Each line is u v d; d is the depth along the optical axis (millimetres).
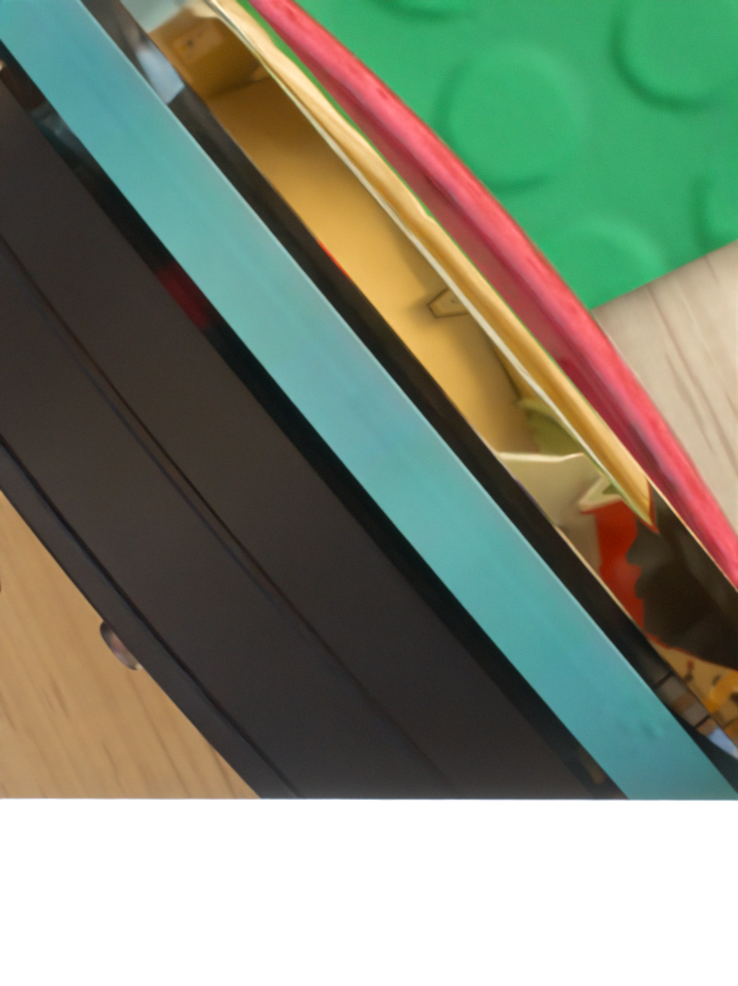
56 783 296
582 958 88
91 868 93
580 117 286
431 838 94
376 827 95
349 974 87
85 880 92
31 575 294
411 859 93
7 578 294
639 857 93
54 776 296
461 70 286
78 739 295
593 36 285
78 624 294
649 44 285
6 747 295
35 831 95
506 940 89
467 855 93
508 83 286
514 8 285
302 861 93
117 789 296
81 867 93
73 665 295
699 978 87
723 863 93
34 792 296
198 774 295
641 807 96
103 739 295
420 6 285
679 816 95
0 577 294
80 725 295
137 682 295
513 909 90
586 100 286
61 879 92
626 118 286
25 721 295
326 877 92
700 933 89
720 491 293
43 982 87
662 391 292
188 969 88
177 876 92
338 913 90
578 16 285
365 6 285
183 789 295
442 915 90
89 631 294
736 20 285
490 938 89
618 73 286
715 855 93
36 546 294
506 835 94
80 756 295
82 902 91
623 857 93
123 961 88
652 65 285
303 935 89
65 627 294
